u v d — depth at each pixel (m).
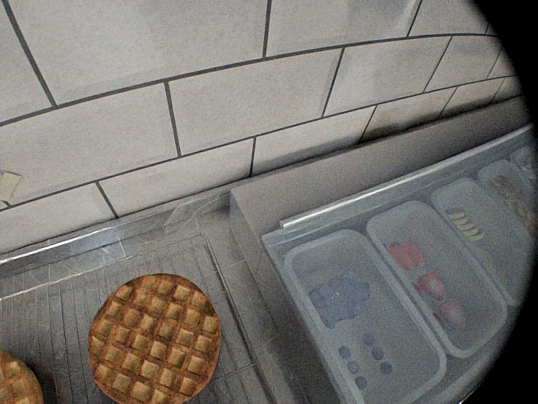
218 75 0.271
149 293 0.317
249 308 0.341
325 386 0.228
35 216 0.321
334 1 0.247
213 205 0.414
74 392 0.285
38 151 0.259
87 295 0.352
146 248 0.391
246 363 0.304
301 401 0.280
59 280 0.344
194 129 0.311
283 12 0.241
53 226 0.347
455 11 0.301
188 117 0.296
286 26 0.253
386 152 0.369
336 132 0.414
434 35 0.328
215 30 0.234
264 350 0.312
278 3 0.234
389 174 0.345
